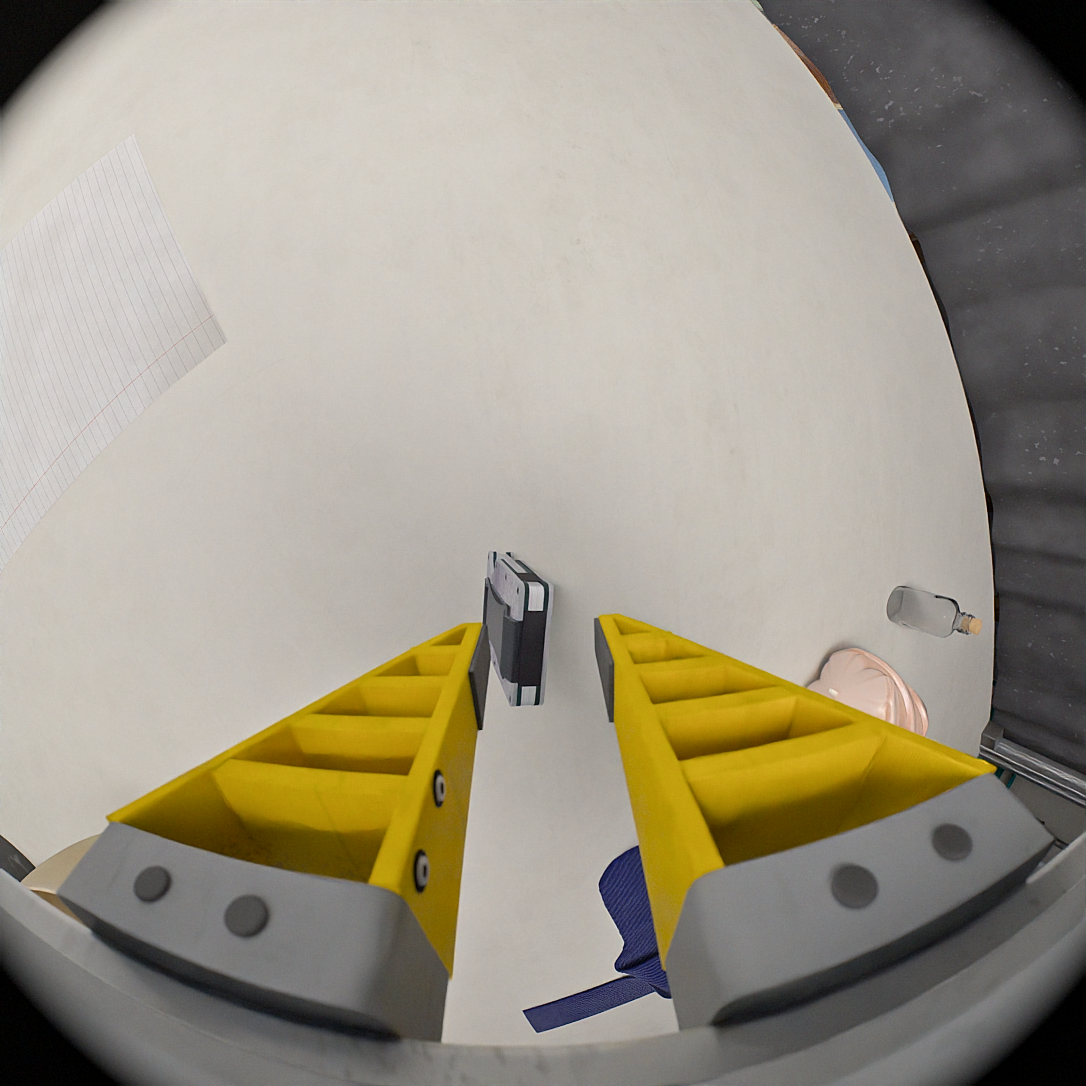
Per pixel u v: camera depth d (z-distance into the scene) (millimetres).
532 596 180
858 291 320
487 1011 322
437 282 231
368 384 229
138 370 186
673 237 265
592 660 288
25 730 176
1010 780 918
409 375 235
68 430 175
